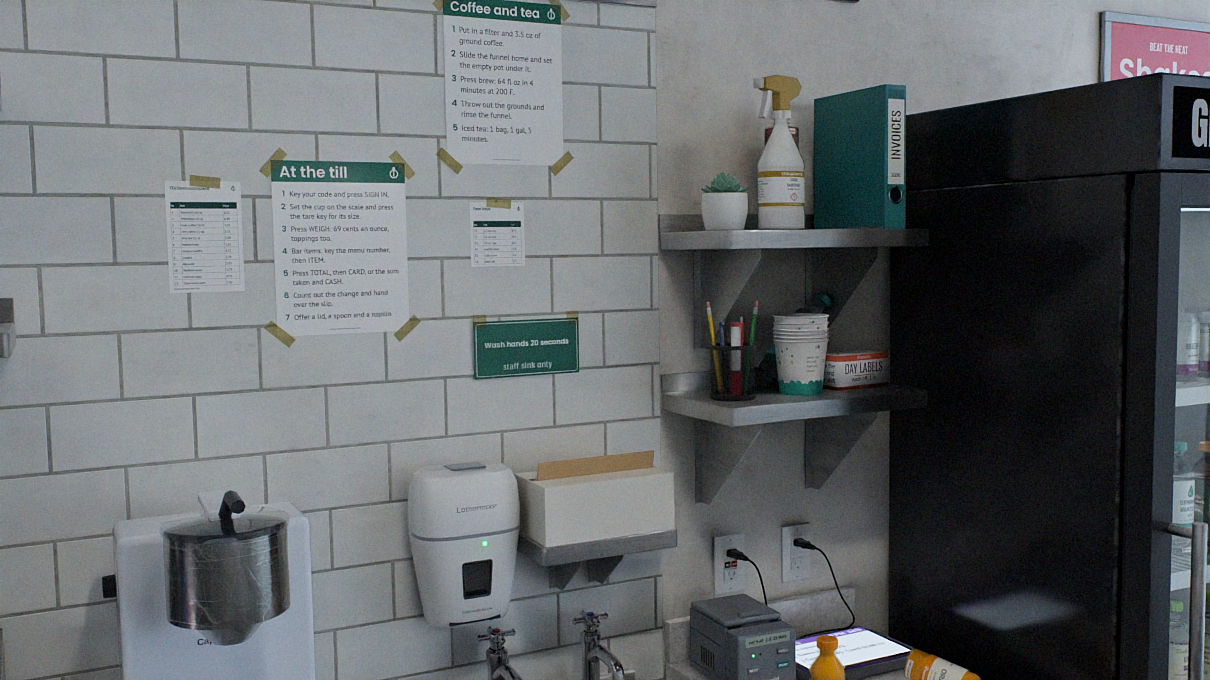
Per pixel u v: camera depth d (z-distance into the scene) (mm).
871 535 2338
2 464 1597
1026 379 1961
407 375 1858
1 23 1560
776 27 2146
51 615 1639
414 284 1853
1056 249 1888
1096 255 1816
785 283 2196
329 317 1792
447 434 1899
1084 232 1835
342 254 1795
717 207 1913
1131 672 1796
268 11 1720
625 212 2022
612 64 1991
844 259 2120
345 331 1806
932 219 2150
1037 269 1926
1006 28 2413
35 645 1632
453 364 1894
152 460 1688
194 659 1544
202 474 1722
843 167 2103
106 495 1662
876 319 2305
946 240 2119
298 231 1761
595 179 1991
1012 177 1966
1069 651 1906
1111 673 1832
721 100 2101
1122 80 1756
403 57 1820
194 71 1678
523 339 1944
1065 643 1913
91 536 1658
